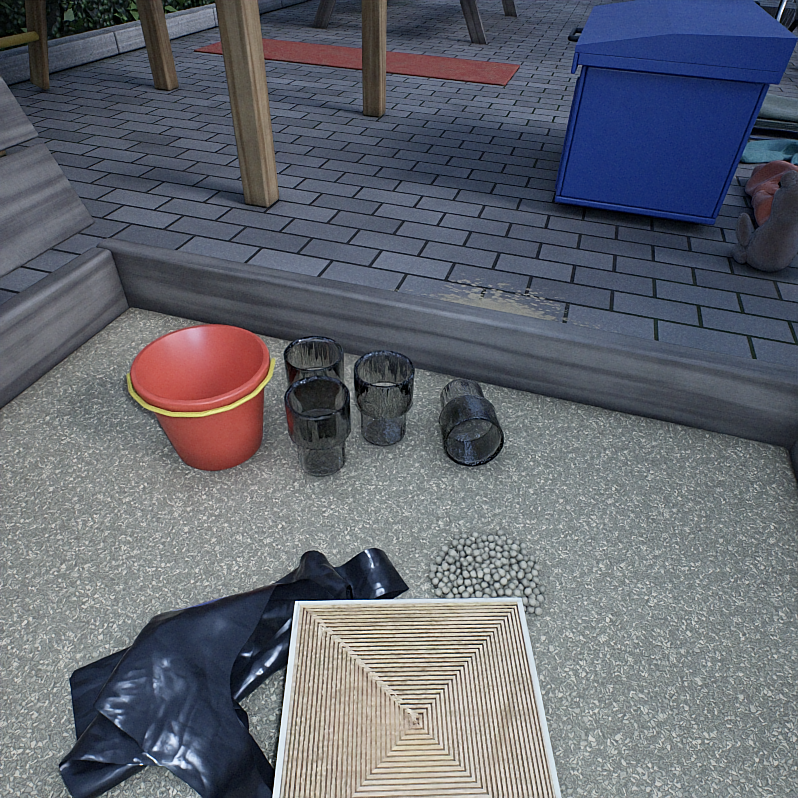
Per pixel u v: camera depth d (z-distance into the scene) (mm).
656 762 529
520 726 443
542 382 912
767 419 836
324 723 442
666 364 829
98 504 726
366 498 748
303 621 500
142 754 503
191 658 542
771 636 625
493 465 799
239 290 977
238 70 1501
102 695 515
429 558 683
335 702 453
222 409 675
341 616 505
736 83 1445
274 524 712
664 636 620
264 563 670
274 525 711
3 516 707
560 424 867
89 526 700
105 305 1016
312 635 492
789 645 618
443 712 448
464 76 3073
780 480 797
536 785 416
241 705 553
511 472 791
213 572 659
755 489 783
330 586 606
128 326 1019
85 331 984
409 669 472
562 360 876
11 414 842
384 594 645
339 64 3183
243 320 1016
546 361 885
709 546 710
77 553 672
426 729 439
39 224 934
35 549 674
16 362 867
